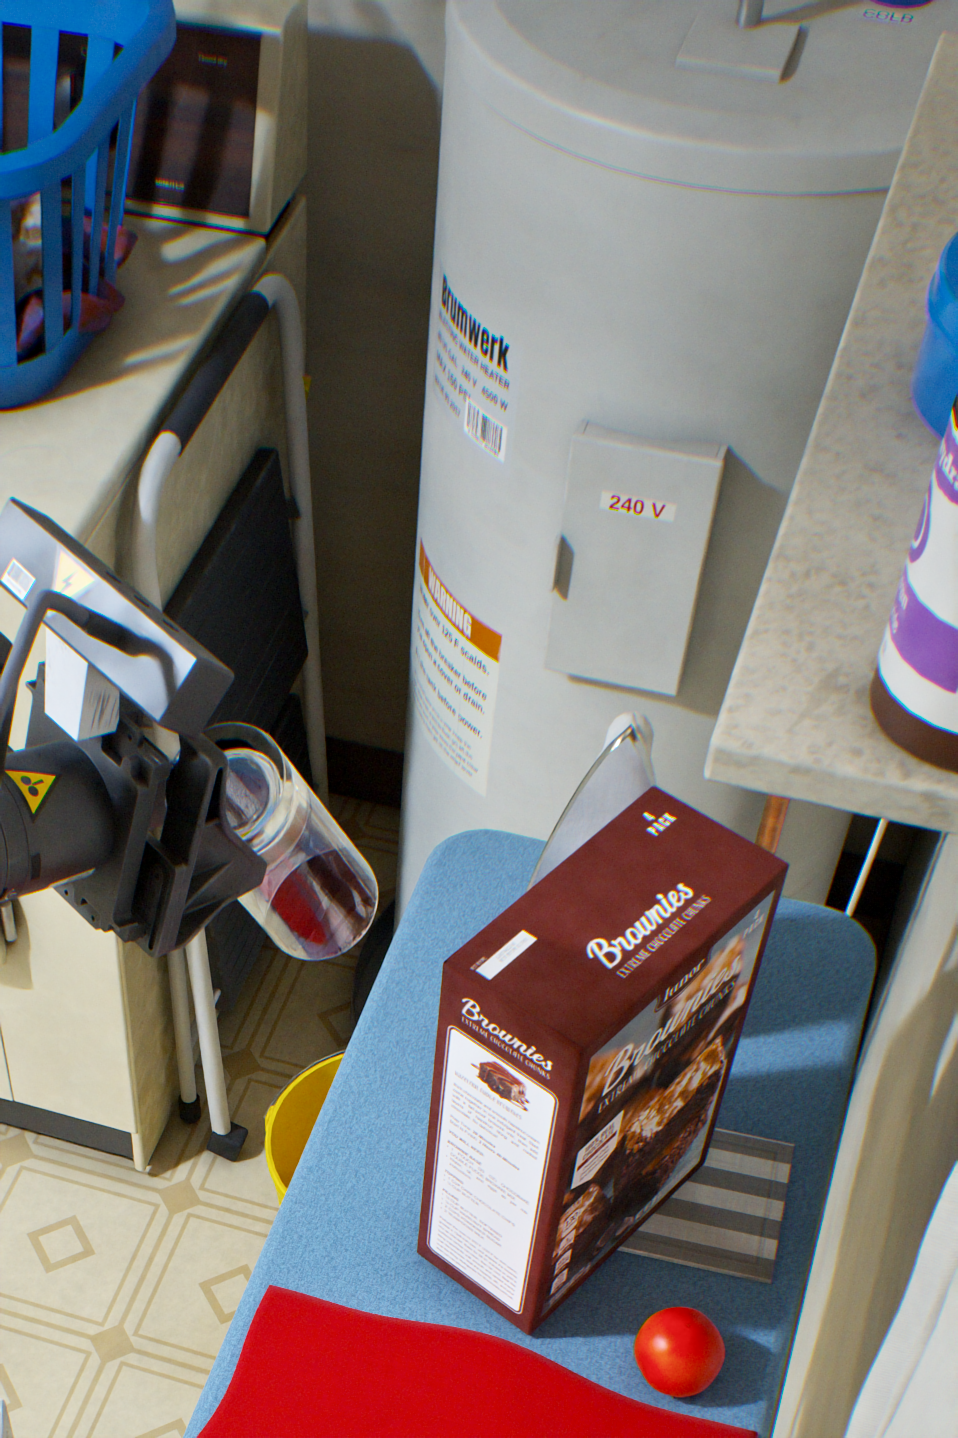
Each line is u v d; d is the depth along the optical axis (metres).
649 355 1.556
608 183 1.471
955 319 0.755
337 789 2.822
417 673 2.041
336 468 2.409
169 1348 2.308
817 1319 1.943
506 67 1.484
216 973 2.266
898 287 0.853
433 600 1.928
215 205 1.936
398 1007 1.454
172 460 1.765
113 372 1.809
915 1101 1.583
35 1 1.744
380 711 2.687
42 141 1.550
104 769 0.808
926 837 2.314
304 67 1.908
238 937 2.288
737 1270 1.311
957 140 0.922
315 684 2.355
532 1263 1.224
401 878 2.304
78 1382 2.284
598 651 1.767
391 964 1.479
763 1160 1.363
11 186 1.541
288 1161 2.264
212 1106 2.386
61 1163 2.466
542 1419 1.253
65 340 1.758
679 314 1.522
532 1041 1.077
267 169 1.903
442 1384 1.270
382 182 2.111
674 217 1.466
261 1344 1.290
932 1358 0.665
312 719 2.397
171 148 1.919
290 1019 2.592
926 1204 1.319
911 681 0.665
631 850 1.137
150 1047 2.304
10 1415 2.261
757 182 1.428
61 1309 2.342
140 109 1.907
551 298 1.568
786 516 0.764
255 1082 2.533
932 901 1.968
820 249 1.467
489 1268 1.266
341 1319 1.299
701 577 1.704
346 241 2.177
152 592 1.798
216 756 0.795
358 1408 1.261
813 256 1.471
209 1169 2.455
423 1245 1.311
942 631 0.643
